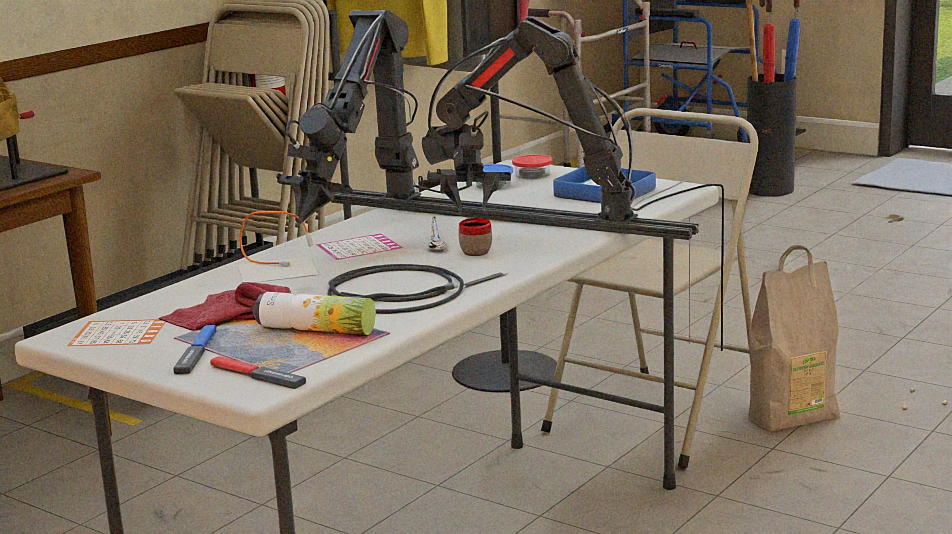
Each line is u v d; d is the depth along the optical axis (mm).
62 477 3654
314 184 2825
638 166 3773
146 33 4560
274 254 2902
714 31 6826
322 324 2413
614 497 3412
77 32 4343
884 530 3201
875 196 5845
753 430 3738
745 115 6832
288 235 4437
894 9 6263
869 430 3706
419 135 5772
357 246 2927
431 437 3786
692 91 6479
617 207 2923
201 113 4494
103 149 4489
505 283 2658
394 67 3065
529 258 2799
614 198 2918
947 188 5880
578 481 3501
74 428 3949
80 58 4359
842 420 3772
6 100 3511
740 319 4538
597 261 2869
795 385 3697
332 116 2858
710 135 6246
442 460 3649
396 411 3962
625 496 3414
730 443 3669
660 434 3740
